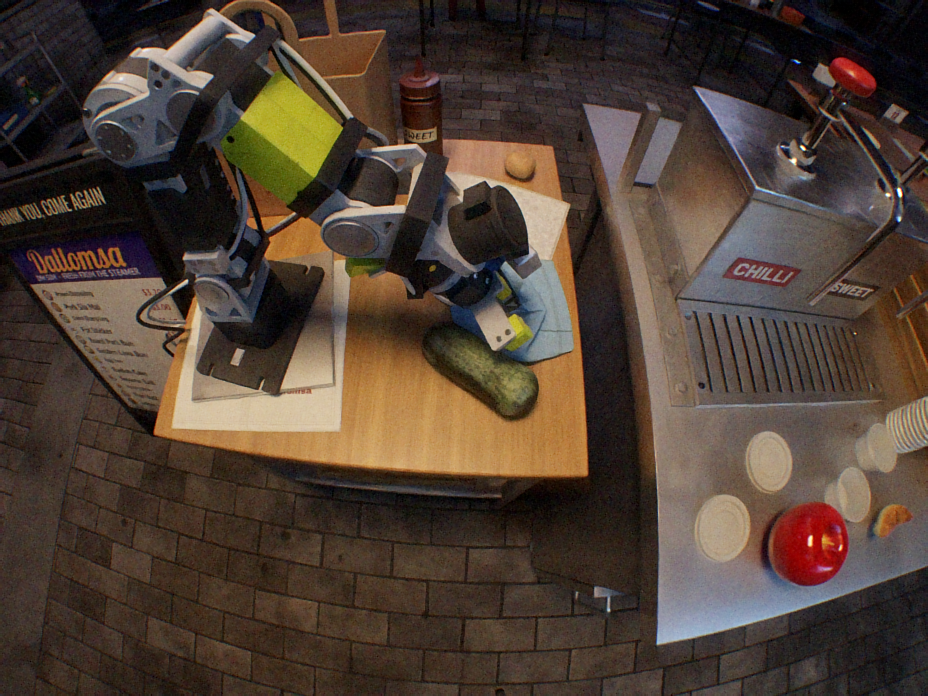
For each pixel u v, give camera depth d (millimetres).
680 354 395
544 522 855
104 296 671
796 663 810
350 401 472
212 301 387
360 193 284
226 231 342
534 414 465
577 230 1579
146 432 1199
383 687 877
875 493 311
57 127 2061
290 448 445
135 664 822
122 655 831
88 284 644
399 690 874
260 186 545
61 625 837
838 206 260
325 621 964
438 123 571
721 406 365
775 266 344
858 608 856
